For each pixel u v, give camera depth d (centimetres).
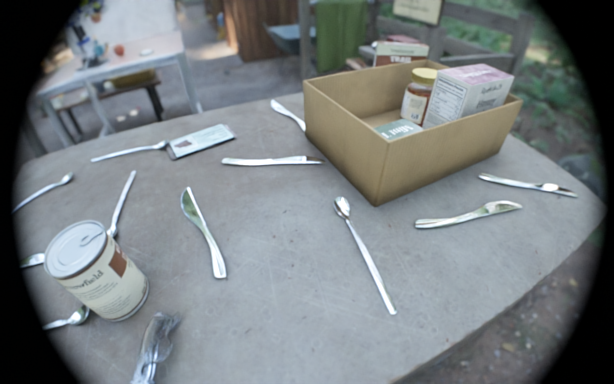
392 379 25.6
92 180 51.1
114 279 27.1
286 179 49.8
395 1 128.8
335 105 44.2
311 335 29.3
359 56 293.7
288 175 50.7
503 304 30.8
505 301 31.1
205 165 53.6
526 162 52.8
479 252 36.8
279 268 35.8
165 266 36.2
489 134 47.5
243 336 29.3
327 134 50.5
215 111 72.2
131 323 30.0
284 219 42.4
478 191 46.3
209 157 55.7
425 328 29.4
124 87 233.4
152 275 35.1
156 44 173.4
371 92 62.0
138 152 58.2
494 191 46.3
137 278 31.2
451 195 45.7
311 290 33.4
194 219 42.0
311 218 42.4
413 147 38.2
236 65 408.2
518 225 40.2
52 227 41.5
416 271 35.0
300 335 29.4
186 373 26.2
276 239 39.5
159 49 160.1
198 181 49.9
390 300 31.9
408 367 26.4
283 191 47.3
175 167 53.4
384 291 32.7
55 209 44.8
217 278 34.8
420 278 34.2
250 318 30.9
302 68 278.4
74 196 47.5
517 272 34.0
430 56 123.0
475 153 49.4
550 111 262.4
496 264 35.2
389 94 65.0
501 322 115.2
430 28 115.6
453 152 44.9
